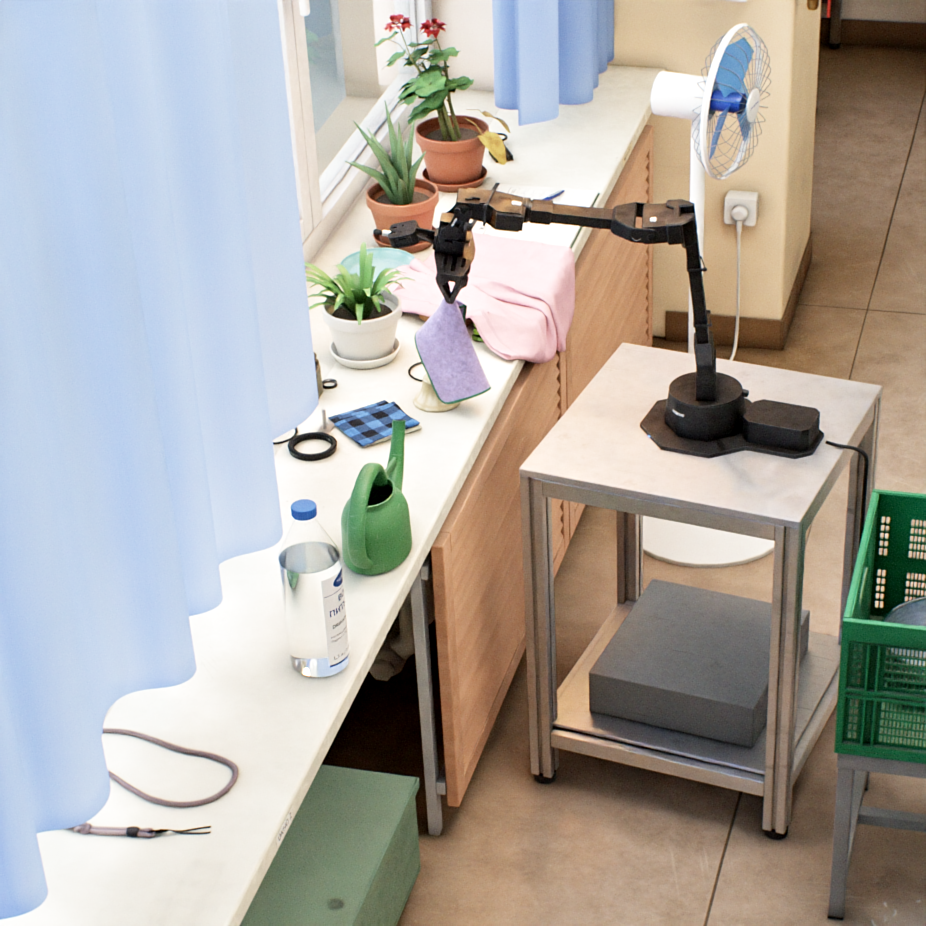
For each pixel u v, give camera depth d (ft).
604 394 13.367
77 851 10.029
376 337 13.445
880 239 20.196
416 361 13.642
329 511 12.281
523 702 14.770
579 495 12.660
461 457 12.698
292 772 10.433
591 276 15.530
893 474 16.920
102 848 10.040
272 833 10.086
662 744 13.615
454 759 13.314
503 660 14.298
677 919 13.018
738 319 18.323
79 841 10.085
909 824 13.199
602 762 14.227
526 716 14.646
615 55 17.419
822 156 21.724
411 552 11.917
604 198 15.594
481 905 13.177
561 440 12.947
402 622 14.164
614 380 13.502
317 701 10.874
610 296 16.341
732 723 13.495
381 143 16.010
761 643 13.900
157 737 10.688
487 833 13.704
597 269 15.779
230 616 11.492
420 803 13.961
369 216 15.359
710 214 18.018
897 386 18.009
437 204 15.479
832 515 16.486
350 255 14.703
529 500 12.825
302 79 14.242
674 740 13.643
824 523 16.401
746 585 15.785
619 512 14.489
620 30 17.288
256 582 11.738
